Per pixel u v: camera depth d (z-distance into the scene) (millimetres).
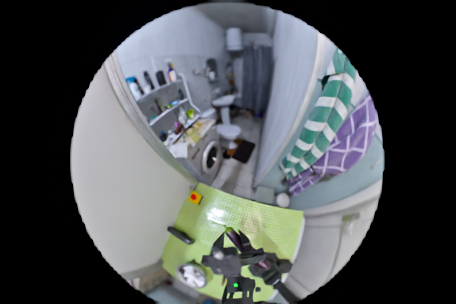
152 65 271
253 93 1753
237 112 2765
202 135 772
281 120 533
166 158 289
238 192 1241
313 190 526
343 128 127
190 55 529
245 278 58
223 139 1574
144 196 225
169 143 670
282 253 251
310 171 391
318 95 148
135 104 111
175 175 404
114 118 76
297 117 281
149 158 240
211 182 1330
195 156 762
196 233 392
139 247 123
